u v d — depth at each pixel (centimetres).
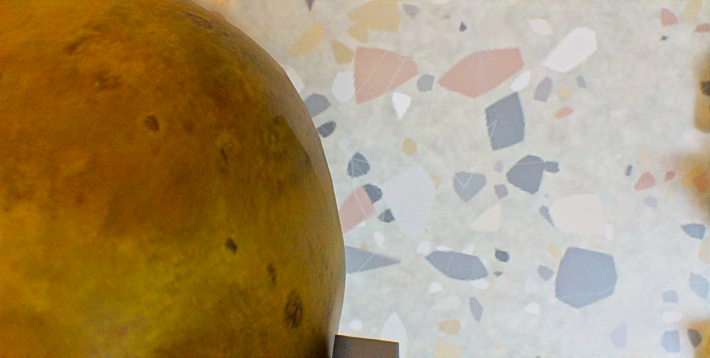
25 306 11.1
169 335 11.7
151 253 11.6
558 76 17.0
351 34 17.0
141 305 11.5
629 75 16.9
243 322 12.3
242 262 12.2
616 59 16.9
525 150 17.3
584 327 17.9
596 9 16.7
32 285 11.2
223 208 12.1
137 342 11.5
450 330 18.0
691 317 17.8
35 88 11.8
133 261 11.4
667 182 17.3
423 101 17.2
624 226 17.5
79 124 11.6
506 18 16.8
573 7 16.7
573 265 17.6
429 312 17.9
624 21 16.8
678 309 17.7
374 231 17.7
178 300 11.7
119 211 11.5
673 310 17.7
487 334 18.0
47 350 11.2
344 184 17.5
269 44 17.1
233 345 12.3
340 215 17.6
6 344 11.1
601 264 17.6
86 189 11.4
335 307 13.8
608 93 17.0
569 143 17.2
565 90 17.0
